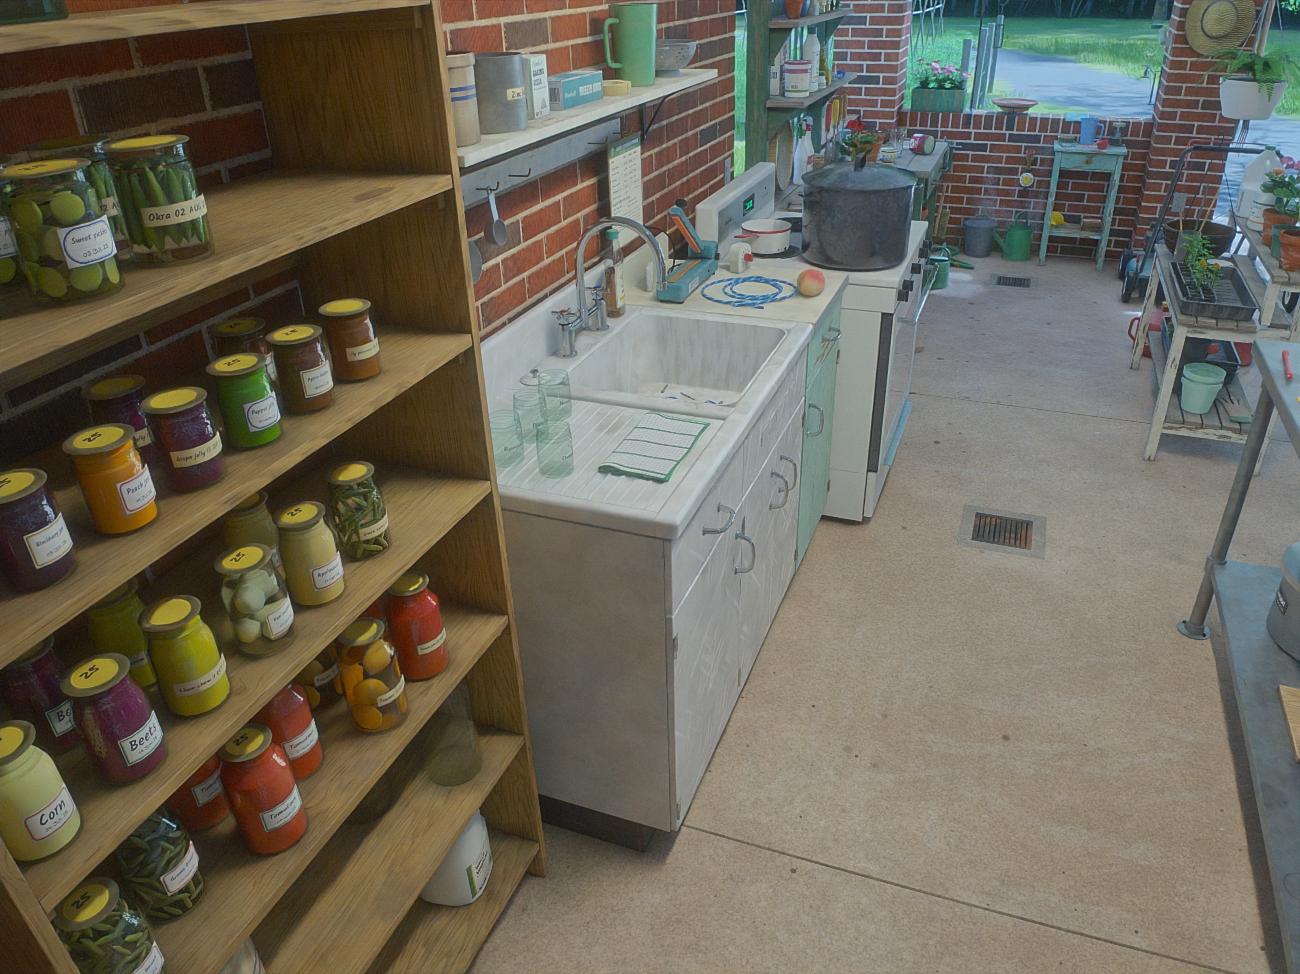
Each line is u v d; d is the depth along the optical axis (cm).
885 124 599.1
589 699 194.8
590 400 213.3
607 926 197.1
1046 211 602.7
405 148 133.1
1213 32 500.5
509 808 200.3
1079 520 331.2
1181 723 242.6
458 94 159.4
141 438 105.5
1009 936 191.4
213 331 119.3
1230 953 185.1
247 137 137.7
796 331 244.9
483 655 179.3
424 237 139.1
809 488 290.7
